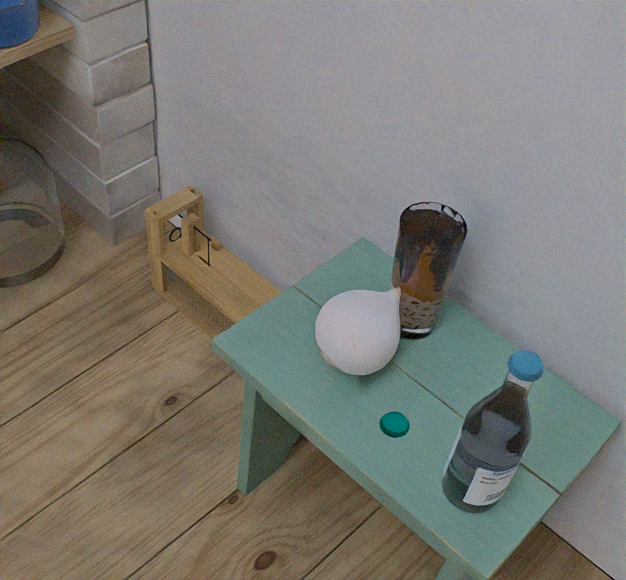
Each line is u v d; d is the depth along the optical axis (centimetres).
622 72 67.2
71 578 98.3
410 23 81.7
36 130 138.9
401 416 82.2
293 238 118.0
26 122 140.5
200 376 121.4
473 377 87.0
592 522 100.3
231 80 109.5
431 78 83.5
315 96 98.5
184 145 127.4
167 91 123.1
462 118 83.2
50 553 100.3
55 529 102.6
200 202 124.7
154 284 132.0
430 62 82.5
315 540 104.5
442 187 90.5
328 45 92.3
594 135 72.5
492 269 91.2
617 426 83.7
